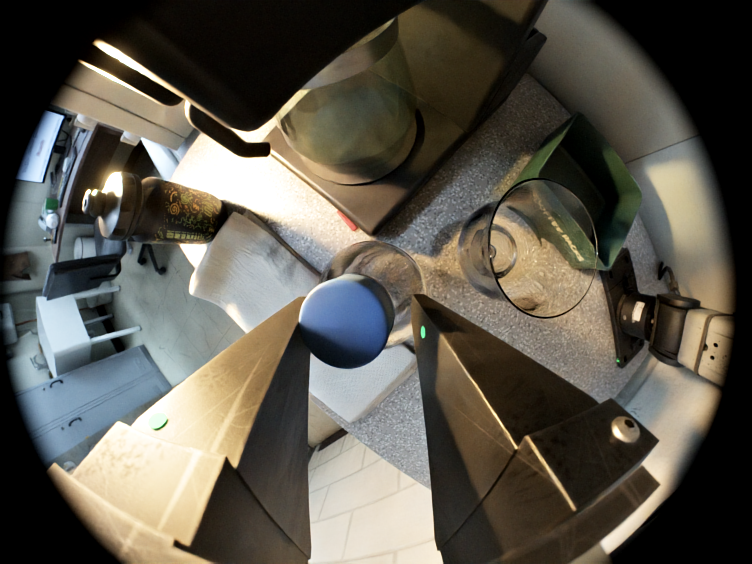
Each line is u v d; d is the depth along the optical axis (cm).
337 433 126.4
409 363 27.1
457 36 9.7
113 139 85.3
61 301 80.0
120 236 14.0
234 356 5.2
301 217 27.5
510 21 6.1
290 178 27.0
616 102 12.6
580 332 24.7
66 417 53.8
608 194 19.9
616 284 22.0
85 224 97.1
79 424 59.7
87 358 93.4
